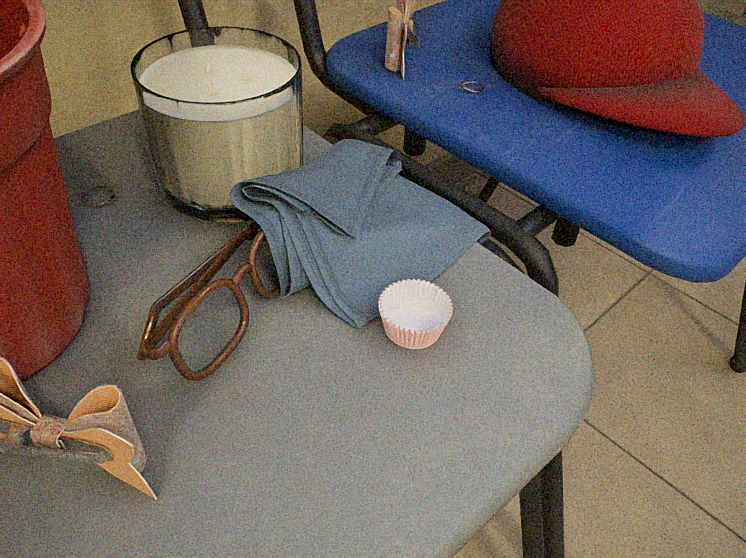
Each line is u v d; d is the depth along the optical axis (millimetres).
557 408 346
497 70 592
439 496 305
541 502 568
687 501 783
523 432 334
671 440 844
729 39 671
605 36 507
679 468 815
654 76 518
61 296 321
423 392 333
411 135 623
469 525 304
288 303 374
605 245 1120
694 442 843
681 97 509
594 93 524
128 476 283
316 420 318
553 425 340
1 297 283
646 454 827
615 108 511
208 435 309
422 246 403
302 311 370
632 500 780
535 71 547
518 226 472
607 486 792
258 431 312
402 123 549
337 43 618
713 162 503
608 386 901
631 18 503
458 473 313
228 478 294
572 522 756
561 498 597
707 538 750
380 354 350
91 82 630
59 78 606
